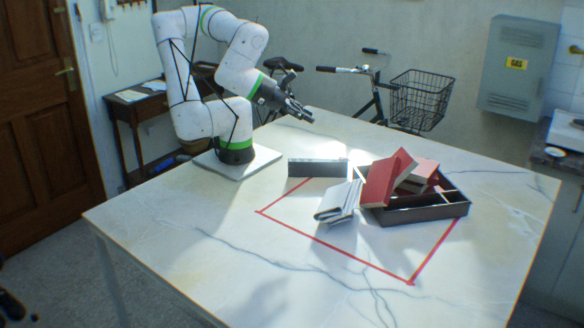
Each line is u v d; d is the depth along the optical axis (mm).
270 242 1294
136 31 2773
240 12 3162
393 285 1129
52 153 2533
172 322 2079
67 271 2382
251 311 1052
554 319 2038
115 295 1597
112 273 1555
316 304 1073
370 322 1018
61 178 2635
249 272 1178
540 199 1489
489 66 2068
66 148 2607
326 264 1206
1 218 2350
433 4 2316
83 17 2424
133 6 2690
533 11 2016
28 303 2142
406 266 1194
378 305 1067
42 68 2312
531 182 1597
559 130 1791
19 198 2421
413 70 2398
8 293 2102
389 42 2573
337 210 1326
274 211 1438
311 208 1453
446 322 1010
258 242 1294
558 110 2018
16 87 2214
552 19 1975
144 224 1370
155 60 2982
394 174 1369
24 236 2506
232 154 1683
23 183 2425
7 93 2180
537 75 1943
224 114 1585
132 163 3085
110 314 2109
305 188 1566
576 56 1976
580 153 1785
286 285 1133
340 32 2744
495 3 2114
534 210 1428
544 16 1993
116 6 2586
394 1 2443
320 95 3048
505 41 1970
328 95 3007
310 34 2885
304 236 1319
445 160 1757
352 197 1369
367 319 1027
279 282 1143
